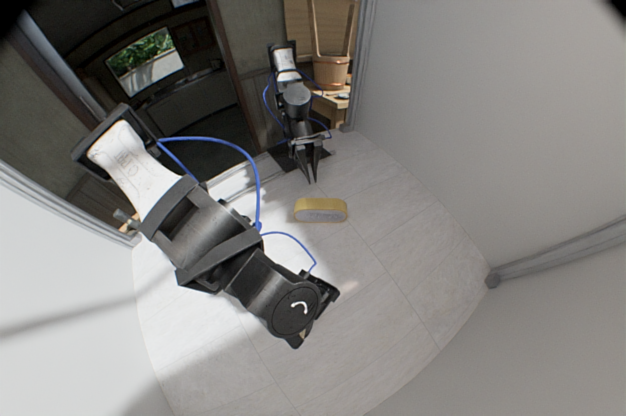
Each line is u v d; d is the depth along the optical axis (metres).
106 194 0.573
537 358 0.109
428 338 0.351
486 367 0.186
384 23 0.185
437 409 0.186
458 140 0.312
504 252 0.344
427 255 0.429
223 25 0.282
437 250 0.435
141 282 0.392
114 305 0.278
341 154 0.569
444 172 0.418
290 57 0.248
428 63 0.216
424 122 0.364
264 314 0.105
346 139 0.610
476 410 0.130
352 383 0.320
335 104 0.645
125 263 0.382
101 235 0.293
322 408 0.298
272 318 0.111
